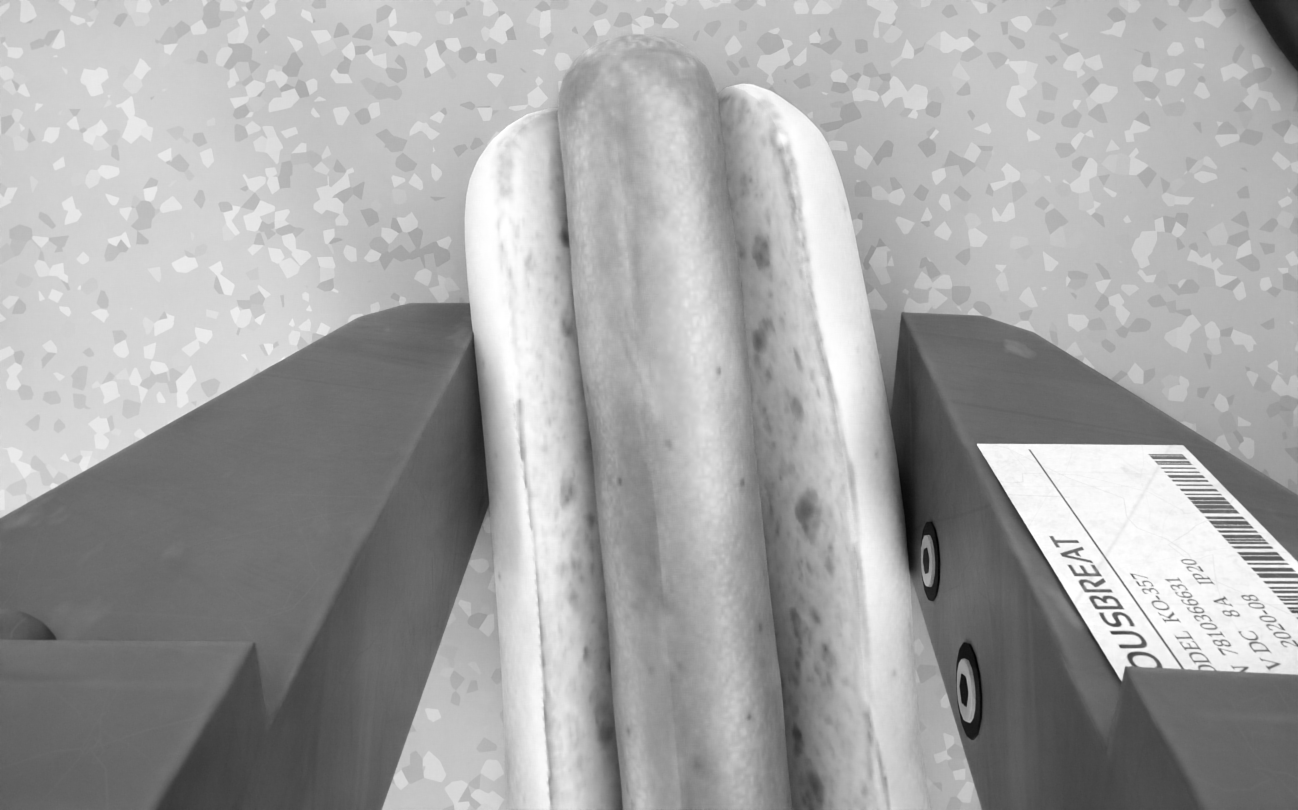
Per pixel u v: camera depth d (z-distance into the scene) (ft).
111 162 0.498
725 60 0.489
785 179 0.372
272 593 0.251
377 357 0.378
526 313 0.384
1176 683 0.196
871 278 0.479
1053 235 0.477
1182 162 0.477
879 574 0.377
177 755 0.177
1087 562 0.266
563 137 0.381
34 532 0.275
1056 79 0.482
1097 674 0.229
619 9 0.493
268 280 0.491
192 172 0.496
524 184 0.386
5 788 0.170
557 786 0.370
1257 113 0.477
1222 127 0.477
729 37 0.490
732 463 0.369
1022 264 0.476
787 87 0.487
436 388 0.355
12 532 0.275
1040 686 0.248
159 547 0.269
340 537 0.273
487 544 0.477
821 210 0.375
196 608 0.246
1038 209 0.478
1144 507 0.291
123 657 0.199
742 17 0.490
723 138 0.405
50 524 0.278
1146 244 0.475
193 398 0.488
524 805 0.375
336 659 0.251
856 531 0.373
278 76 0.498
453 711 0.472
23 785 0.170
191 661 0.198
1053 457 0.316
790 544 0.409
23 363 0.492
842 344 0.378
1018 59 0.484
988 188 0.480
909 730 0.376
